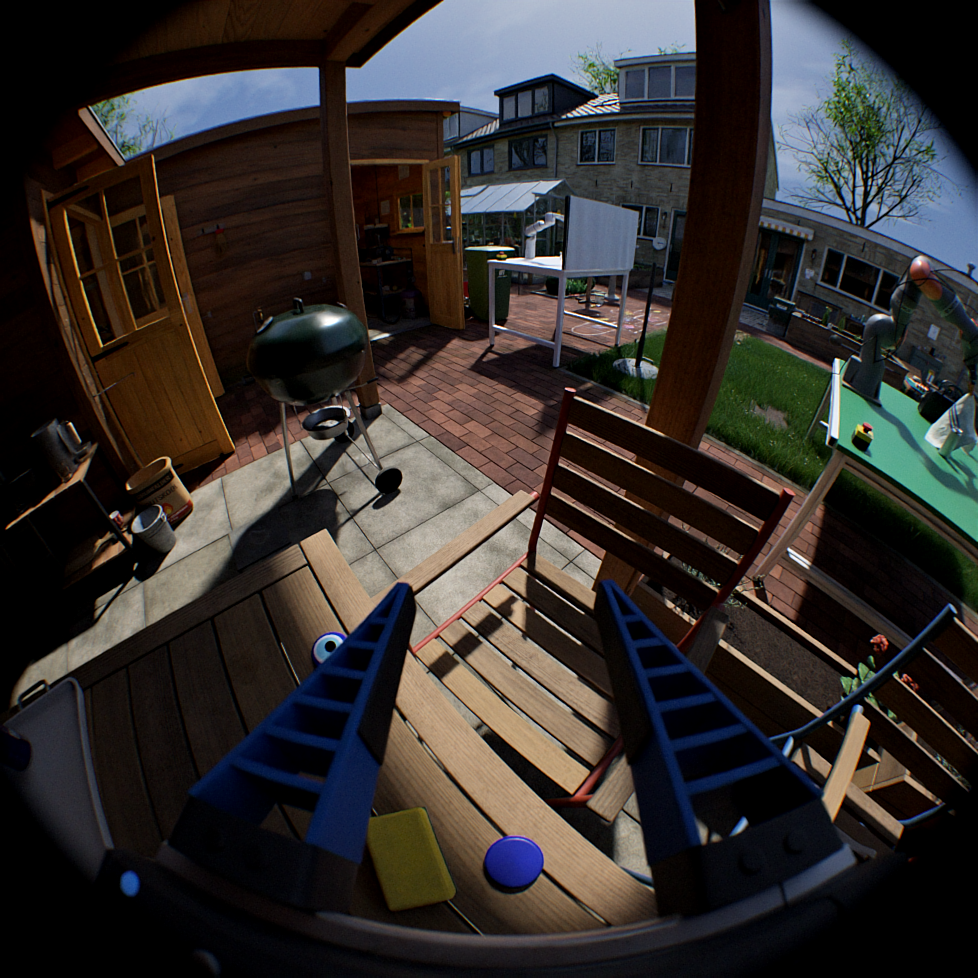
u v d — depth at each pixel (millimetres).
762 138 319
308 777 287
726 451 2093
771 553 1202
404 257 4317
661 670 70
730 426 2246
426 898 180
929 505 599
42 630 834
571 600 822
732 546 564
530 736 575
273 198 2288
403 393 2670
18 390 739
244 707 339
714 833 595
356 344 1360
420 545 1525
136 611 1107
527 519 1647
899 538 1314
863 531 1467
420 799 284
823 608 1141
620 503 715
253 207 2217
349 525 1609
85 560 1106
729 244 454
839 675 595
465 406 2487
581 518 799
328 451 2082
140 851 142
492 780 304
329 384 1352
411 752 327
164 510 1473
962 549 504
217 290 2418
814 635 1053
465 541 684
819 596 1193
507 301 4177
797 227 5268
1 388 649
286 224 2520
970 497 602
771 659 682
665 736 53
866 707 357
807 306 5829
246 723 324
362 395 2254
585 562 1449
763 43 187
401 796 285
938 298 637
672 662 74
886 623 814
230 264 2376
